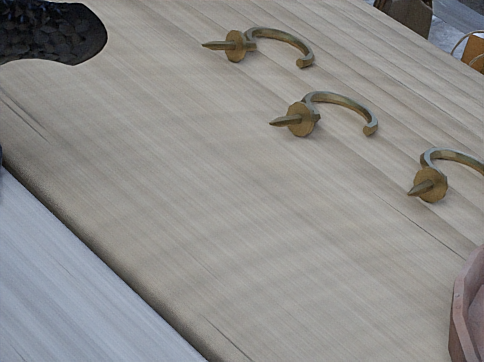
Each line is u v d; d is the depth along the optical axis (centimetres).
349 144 37.4
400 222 34.4
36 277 29.3
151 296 29.9
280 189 34.6
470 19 258.8
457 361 28.5
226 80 39.3
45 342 27.5
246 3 44.4
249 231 32.6
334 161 36.4
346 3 46.2
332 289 31.2
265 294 30.4
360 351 29.3
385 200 35.2
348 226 33.7
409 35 44.9
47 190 32.5
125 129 35.6
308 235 32.9
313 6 45.4
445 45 247.1
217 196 33.6
